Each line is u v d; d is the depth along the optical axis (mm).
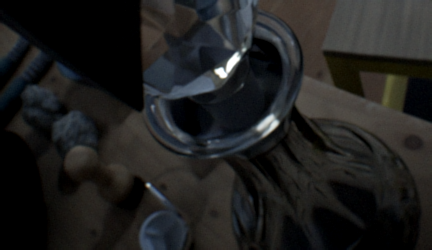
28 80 476
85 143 359
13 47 533
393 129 300
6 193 369
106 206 330
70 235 316
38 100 398
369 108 321
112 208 326
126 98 64
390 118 308
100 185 295
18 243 272
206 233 287
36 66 486
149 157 356
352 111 324
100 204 333
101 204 332
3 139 377
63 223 327
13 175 381
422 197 255
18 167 380
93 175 279
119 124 396
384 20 507
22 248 280
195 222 297
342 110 328
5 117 449
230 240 278
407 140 290
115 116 405
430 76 470
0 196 369
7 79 519
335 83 564
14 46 533
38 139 416
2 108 448
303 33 1376
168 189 326
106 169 299
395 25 495
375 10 524
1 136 376
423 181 263
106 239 305
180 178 330
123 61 55
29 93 407
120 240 301
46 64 497
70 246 307
